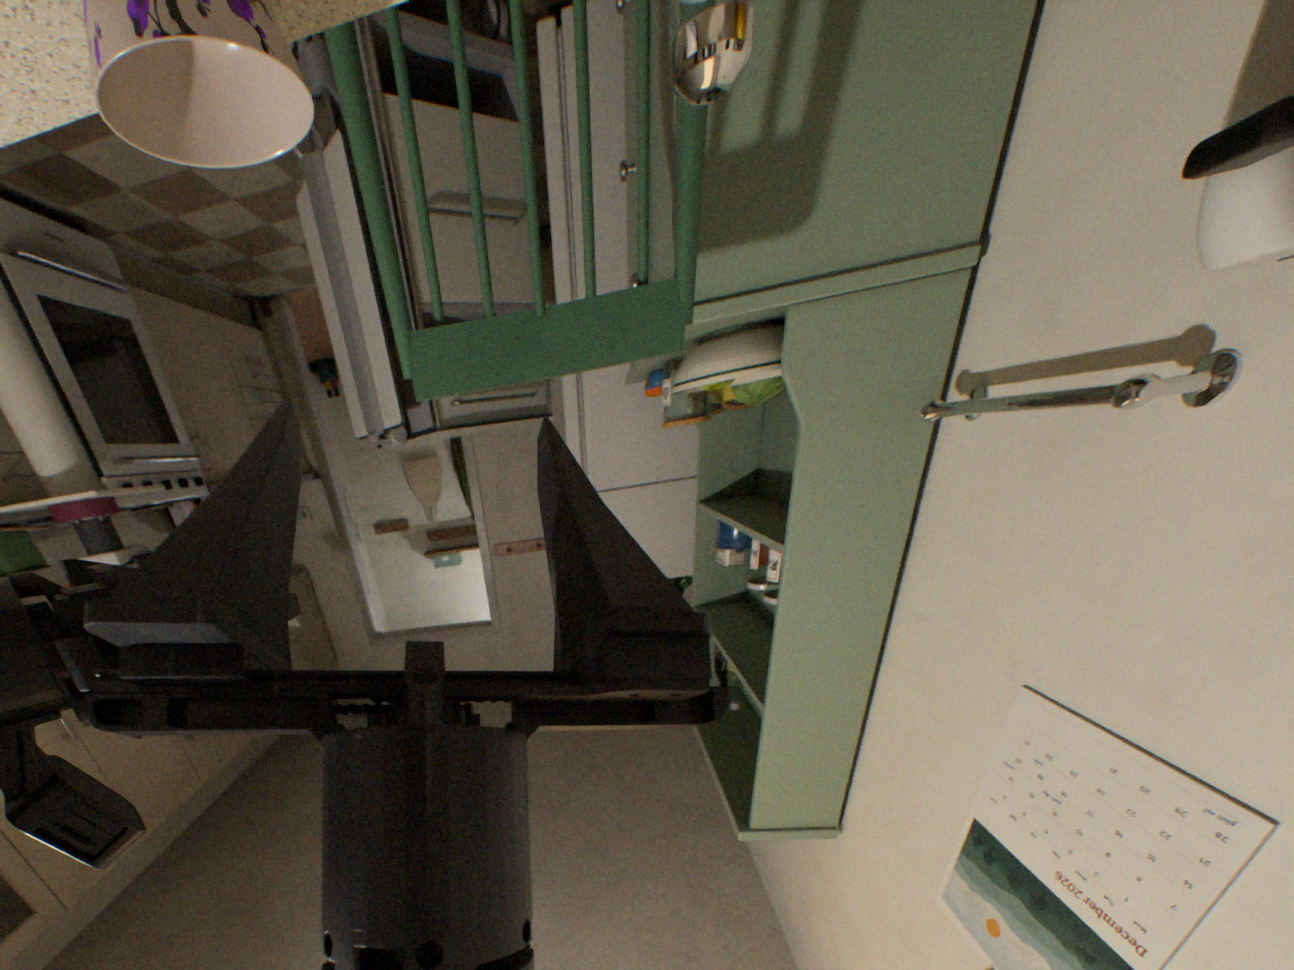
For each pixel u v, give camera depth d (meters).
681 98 0.232
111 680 0.131
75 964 2.075
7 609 0.194
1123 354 0.543
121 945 2.130
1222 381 0.456
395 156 1.184
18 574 0.206
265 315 2.886
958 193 0.685
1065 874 0.642
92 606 0.108
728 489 1.632
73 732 1.928
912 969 0.992
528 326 0.675
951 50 0.625
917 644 0.917
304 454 3.210
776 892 1.764
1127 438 0.544
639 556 0.132
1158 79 0.496
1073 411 0.602
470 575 5.399
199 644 0.124
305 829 2.660
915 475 0.854
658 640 0.131
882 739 1.049
